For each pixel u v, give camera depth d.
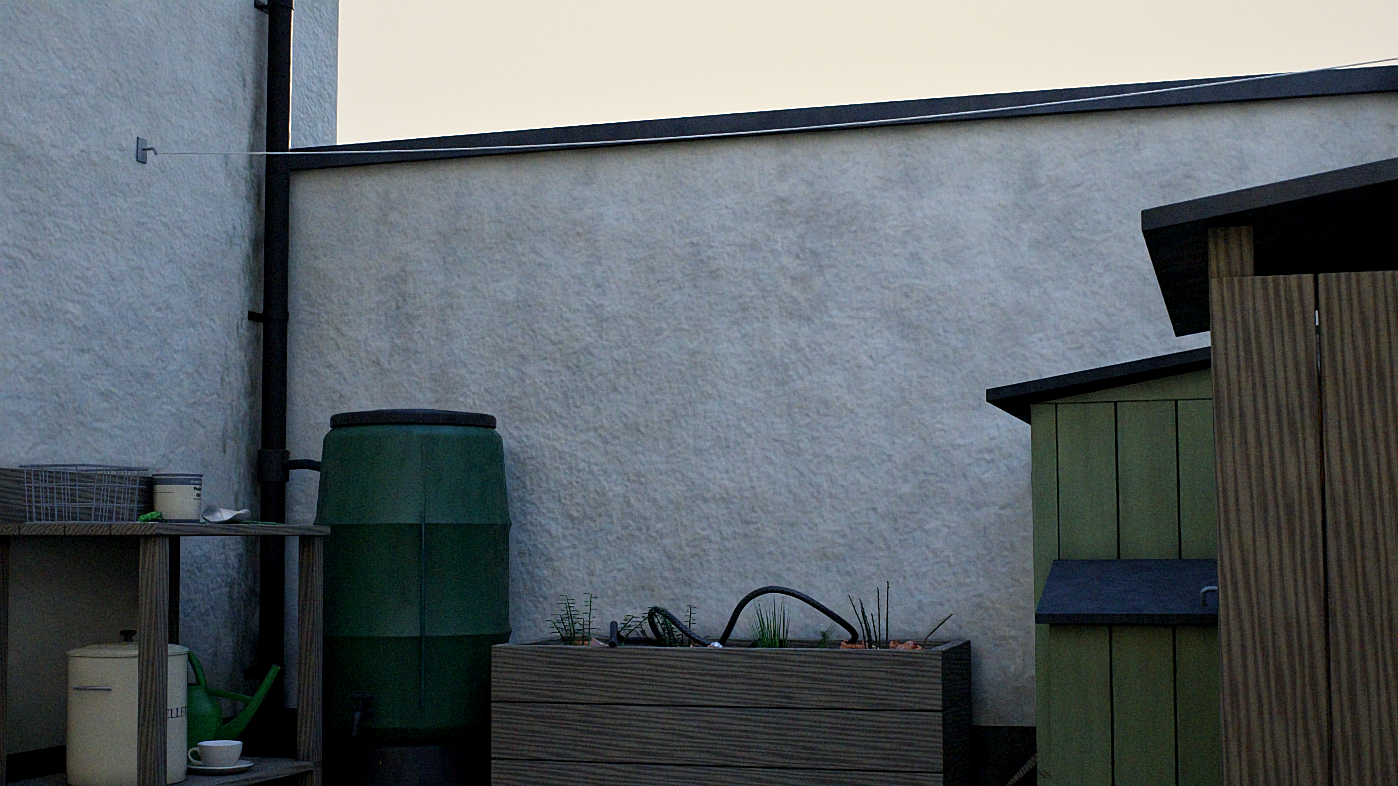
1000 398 3.531
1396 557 1.912
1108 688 3.167
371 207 5.168
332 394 5.159
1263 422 1.964
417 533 4.477
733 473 4.790
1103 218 4.554
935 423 4.641
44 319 4.153
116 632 4.385
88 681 3.883
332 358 5.168
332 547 4.542
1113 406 3.524
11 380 4.032
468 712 4.520
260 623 4.964
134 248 4.508
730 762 4.240
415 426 4.530
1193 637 3.131
